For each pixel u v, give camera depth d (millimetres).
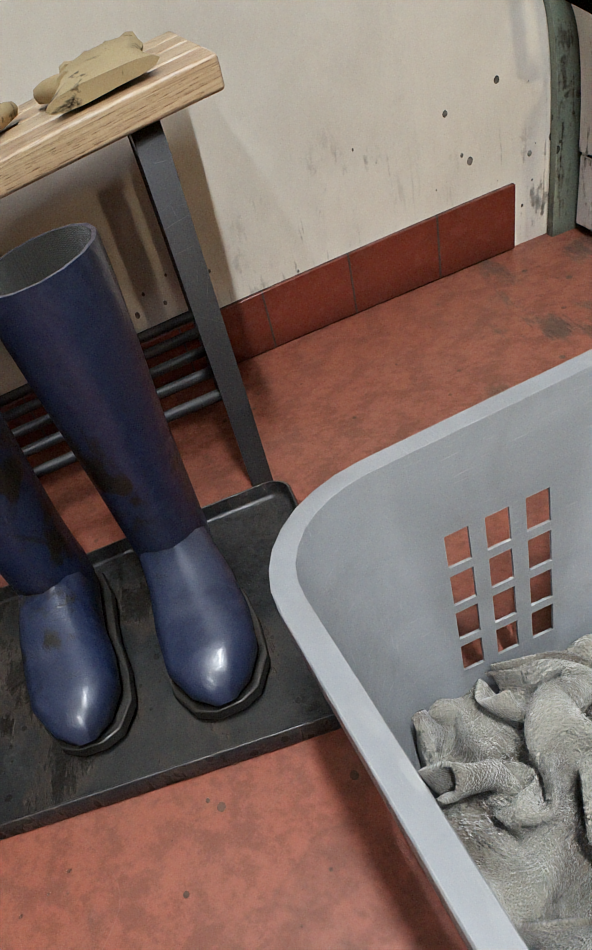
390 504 452
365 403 936
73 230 542
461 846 271
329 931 522
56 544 707
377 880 533
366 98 884
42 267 575
